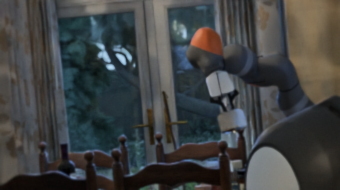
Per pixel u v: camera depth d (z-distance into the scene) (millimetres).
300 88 4489
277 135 636
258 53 6438
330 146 608
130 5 6841
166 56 6831
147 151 6856
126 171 4737
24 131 6202
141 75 6847
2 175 5986
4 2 6107
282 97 4478
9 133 5982
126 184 3611
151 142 6837
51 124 6680
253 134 6565
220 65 4140
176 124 6846
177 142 6845
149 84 6842
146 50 6839
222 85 4108
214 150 4712
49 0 6646
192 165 3574
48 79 6753
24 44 6527
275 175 626
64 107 6692
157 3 6830
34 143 6523
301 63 5824
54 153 6697
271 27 5993
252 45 6557
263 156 641
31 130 6415
